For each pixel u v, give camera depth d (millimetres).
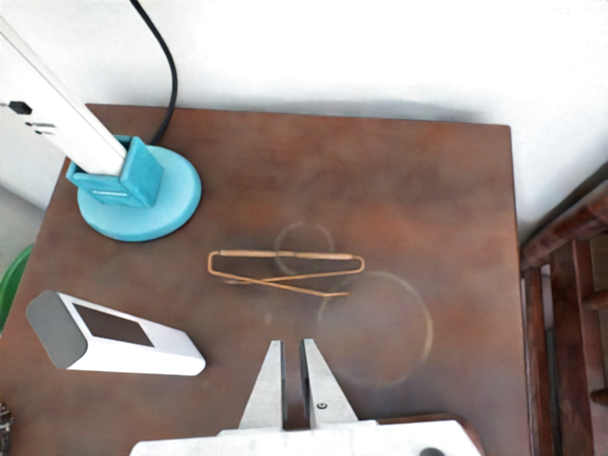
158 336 291
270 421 132
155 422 343
